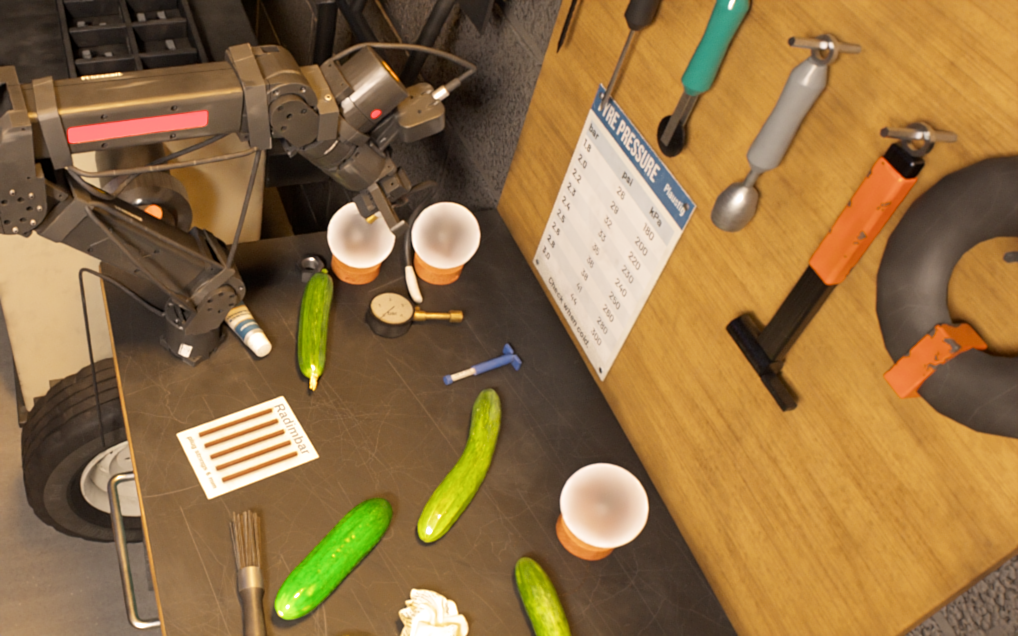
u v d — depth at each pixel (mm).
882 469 687
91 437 1571
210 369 1071
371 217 1061
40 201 816
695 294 879
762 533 830
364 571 915
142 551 1895
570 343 1113
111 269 1167
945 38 586
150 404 1036
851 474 718
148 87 809
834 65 678
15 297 1793
